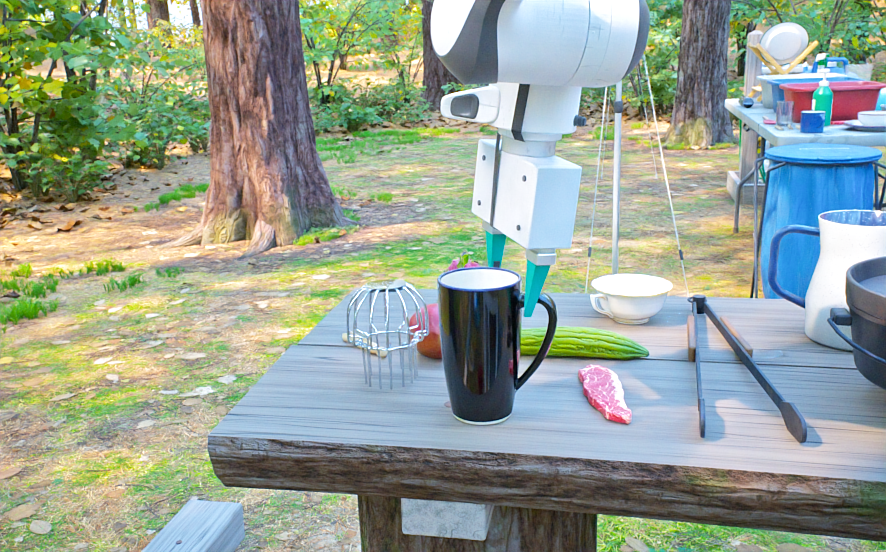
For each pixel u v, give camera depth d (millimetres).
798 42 4728
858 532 825
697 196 6206
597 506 866
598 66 733
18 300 4128
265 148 5179
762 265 3290
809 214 3091
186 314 3920
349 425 928
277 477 922
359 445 885
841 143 3380
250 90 5125
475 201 941
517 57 711
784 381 1007
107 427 2807
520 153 853
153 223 5903
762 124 3829
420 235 5303
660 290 1238
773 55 4789
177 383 3140
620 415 907
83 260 4972
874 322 871
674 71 14142
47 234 5668
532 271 856
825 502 804
